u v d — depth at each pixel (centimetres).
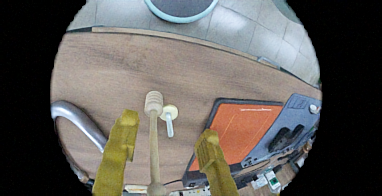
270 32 86.1
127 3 59.8
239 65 14.3
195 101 16.0
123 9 61.3
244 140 22.8
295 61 108.8
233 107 16.6
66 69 10.1
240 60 13.9
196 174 25.9
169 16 54.3
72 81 11.1
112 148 7.0
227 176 8.4
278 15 77.4
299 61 110.0
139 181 28.5
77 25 56.8
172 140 19.6
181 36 63.9
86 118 13.0
